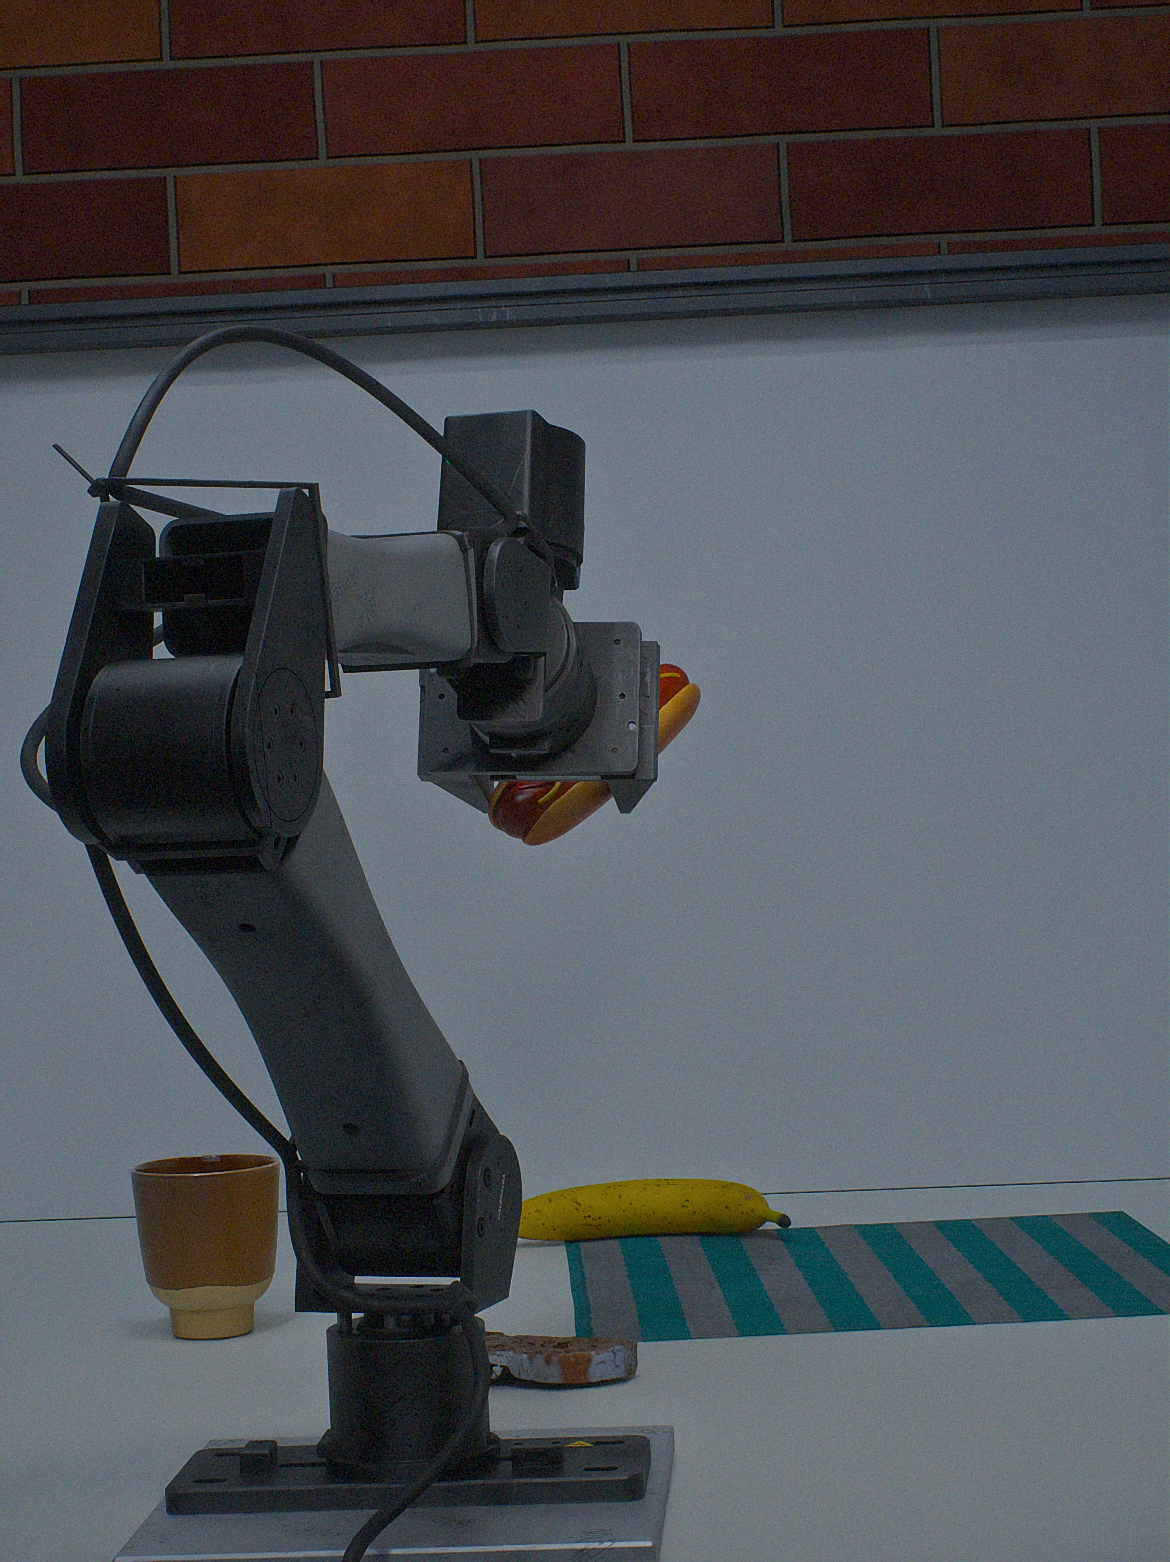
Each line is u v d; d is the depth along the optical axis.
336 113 2.235
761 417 2.136
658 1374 1.545
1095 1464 1.315
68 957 2.168
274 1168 1.700
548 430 1.427
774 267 2.105
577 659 1.426
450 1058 1.259
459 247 2.232
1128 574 2.123
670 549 2.141
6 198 2.245
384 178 2.234
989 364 2.127
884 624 2.133
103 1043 2.168
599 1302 1.748
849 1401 1.462
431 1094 1.238
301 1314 1.758
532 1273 1.861
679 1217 1.962
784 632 2.137
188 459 2.160
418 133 2.233
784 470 2.136
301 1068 1.224
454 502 1.413
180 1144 2.165
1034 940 2.130
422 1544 1.191
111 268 2.243
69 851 2.167
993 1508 1.249
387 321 2.120
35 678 2.167
